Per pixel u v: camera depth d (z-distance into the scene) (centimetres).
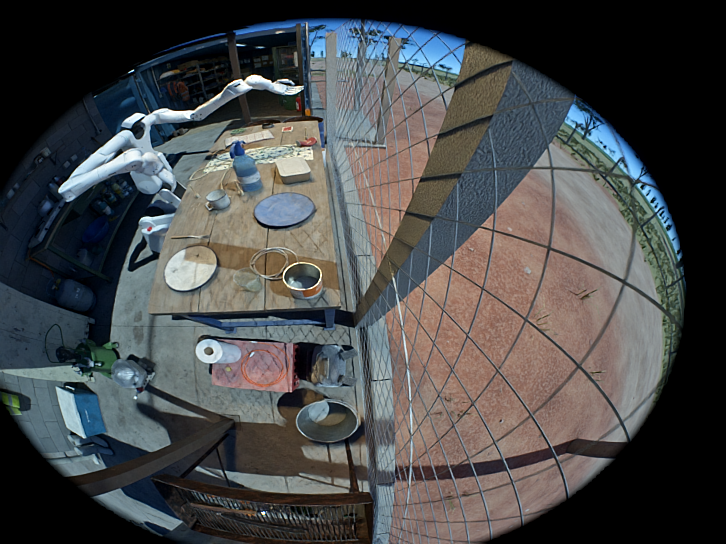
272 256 82.5
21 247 68.0
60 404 81.8
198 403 127.4
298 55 86.0
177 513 32.1
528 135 12.5
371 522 39.2
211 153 112.7
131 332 144.2
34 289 91.3
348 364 139.5
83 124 64.0
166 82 139.1
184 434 116.9
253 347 115.1
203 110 66.9
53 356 85.8
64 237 125.5
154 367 135.2
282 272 80.1
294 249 83.5
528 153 15.4
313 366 108.0
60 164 76.4
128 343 140.8
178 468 102.5
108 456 92.7
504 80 5.6
